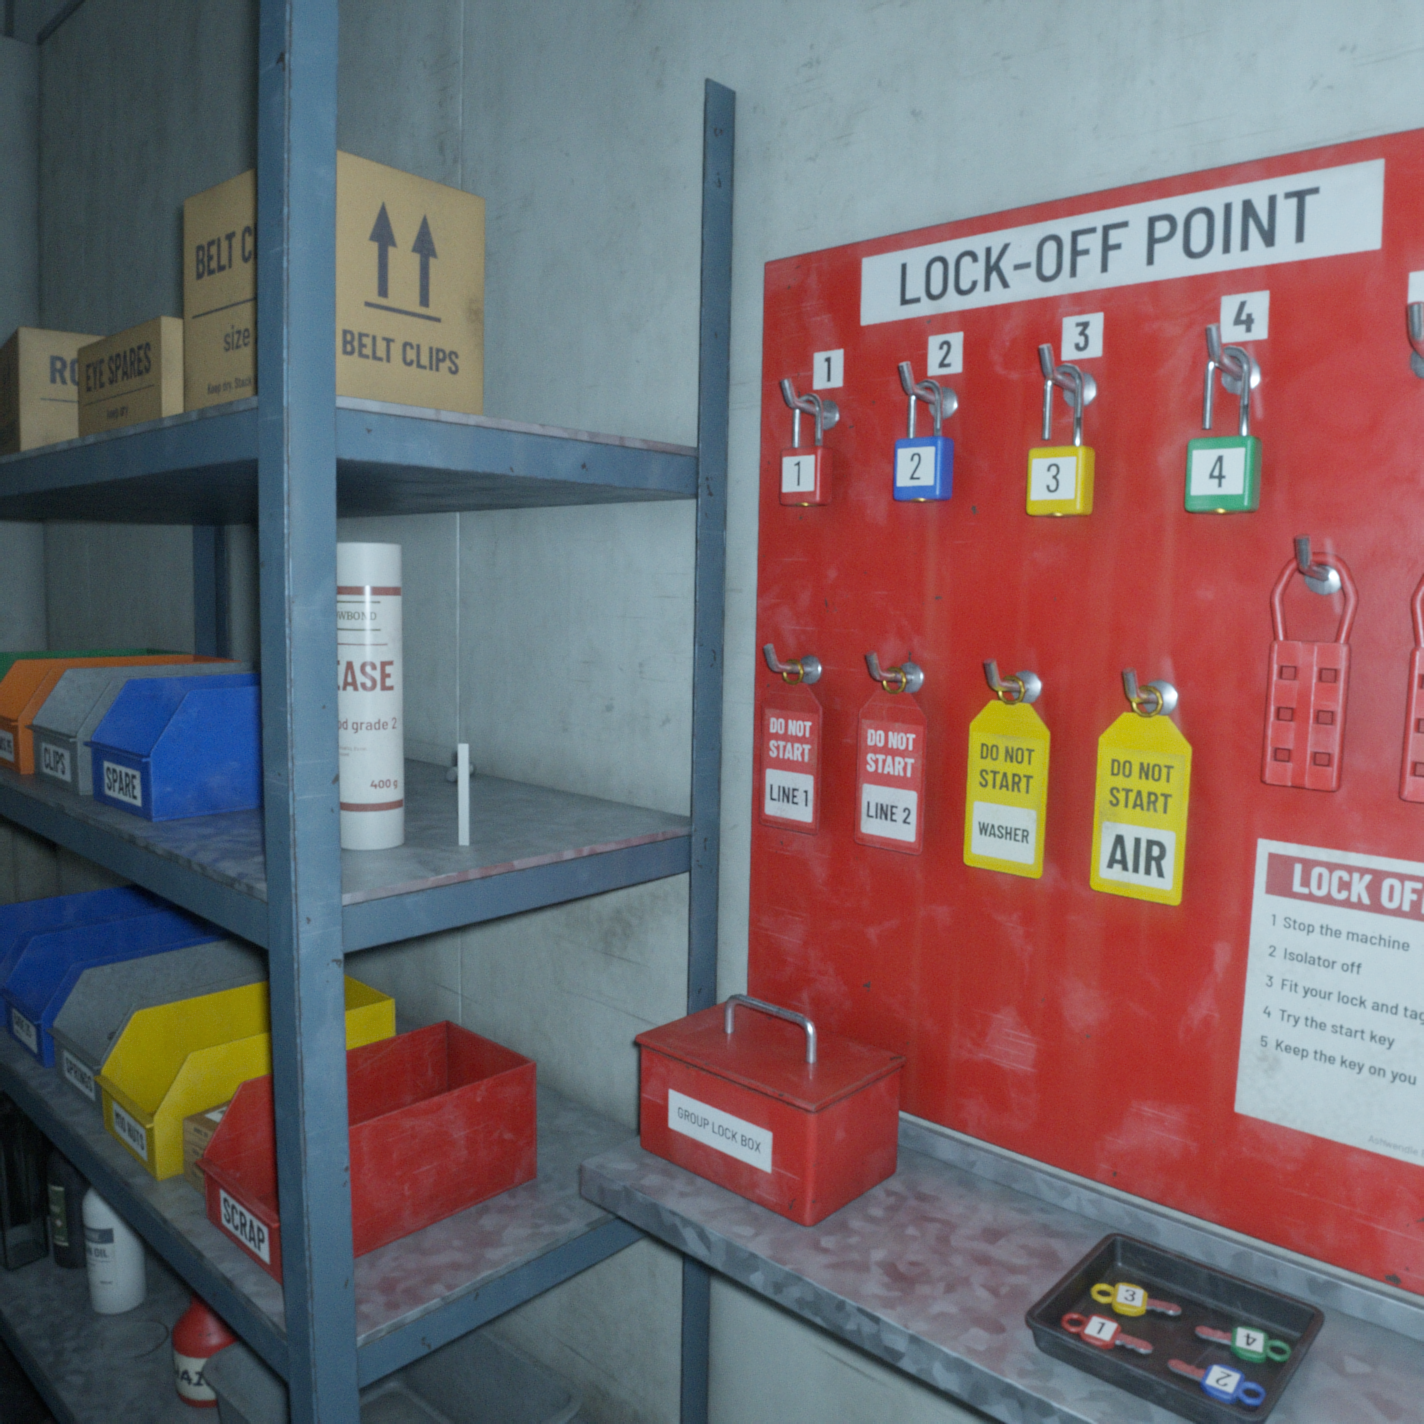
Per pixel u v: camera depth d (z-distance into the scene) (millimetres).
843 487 885
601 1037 1141
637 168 1028
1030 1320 640
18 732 1147
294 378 681
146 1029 1084
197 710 963
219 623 1646
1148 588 730
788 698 907
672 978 1066
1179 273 701
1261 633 685
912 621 851
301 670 702
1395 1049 647
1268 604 681
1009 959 815
